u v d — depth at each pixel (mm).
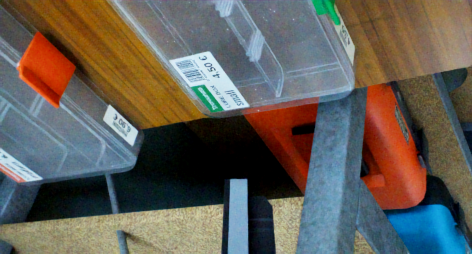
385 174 753
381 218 465
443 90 811
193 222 468
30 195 646
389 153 716
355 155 434
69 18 436
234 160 1055
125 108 526
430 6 358
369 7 368
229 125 961
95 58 471
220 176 1072
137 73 477
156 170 908
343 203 396
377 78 423
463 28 367
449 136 866
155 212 488
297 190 1103
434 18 365
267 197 1153
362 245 440
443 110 818
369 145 705
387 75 419
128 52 456
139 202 861
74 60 480
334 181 408
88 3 418
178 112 514
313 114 674
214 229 471
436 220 892
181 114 516
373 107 653
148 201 880
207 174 1034
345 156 417
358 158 439
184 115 516
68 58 479
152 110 520
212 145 1026
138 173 869
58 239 570
